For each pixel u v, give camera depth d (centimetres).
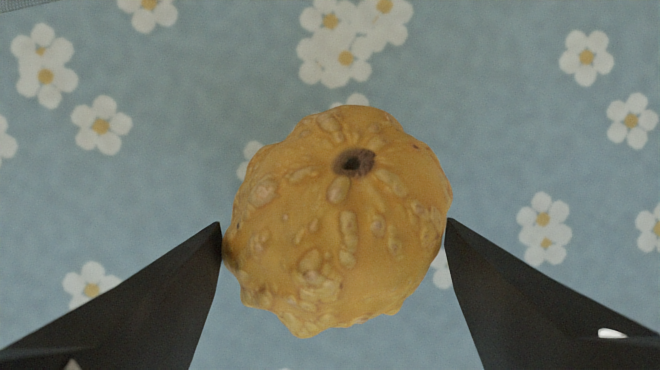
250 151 16.1
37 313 16.1
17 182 15.7
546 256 17.0
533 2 16.2
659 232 17.2
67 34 15.4
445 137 16.4
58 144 15.7
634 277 17.3
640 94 16.7
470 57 16.2
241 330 16.6
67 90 15.5
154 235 16.1
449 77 16.2
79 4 15.3
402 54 16.1
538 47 16.3
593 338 6.9
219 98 15.8
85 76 15.5
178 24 15.6
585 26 16.4
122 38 15.5
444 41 16.1
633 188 17.0
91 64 15.5
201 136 15.9
